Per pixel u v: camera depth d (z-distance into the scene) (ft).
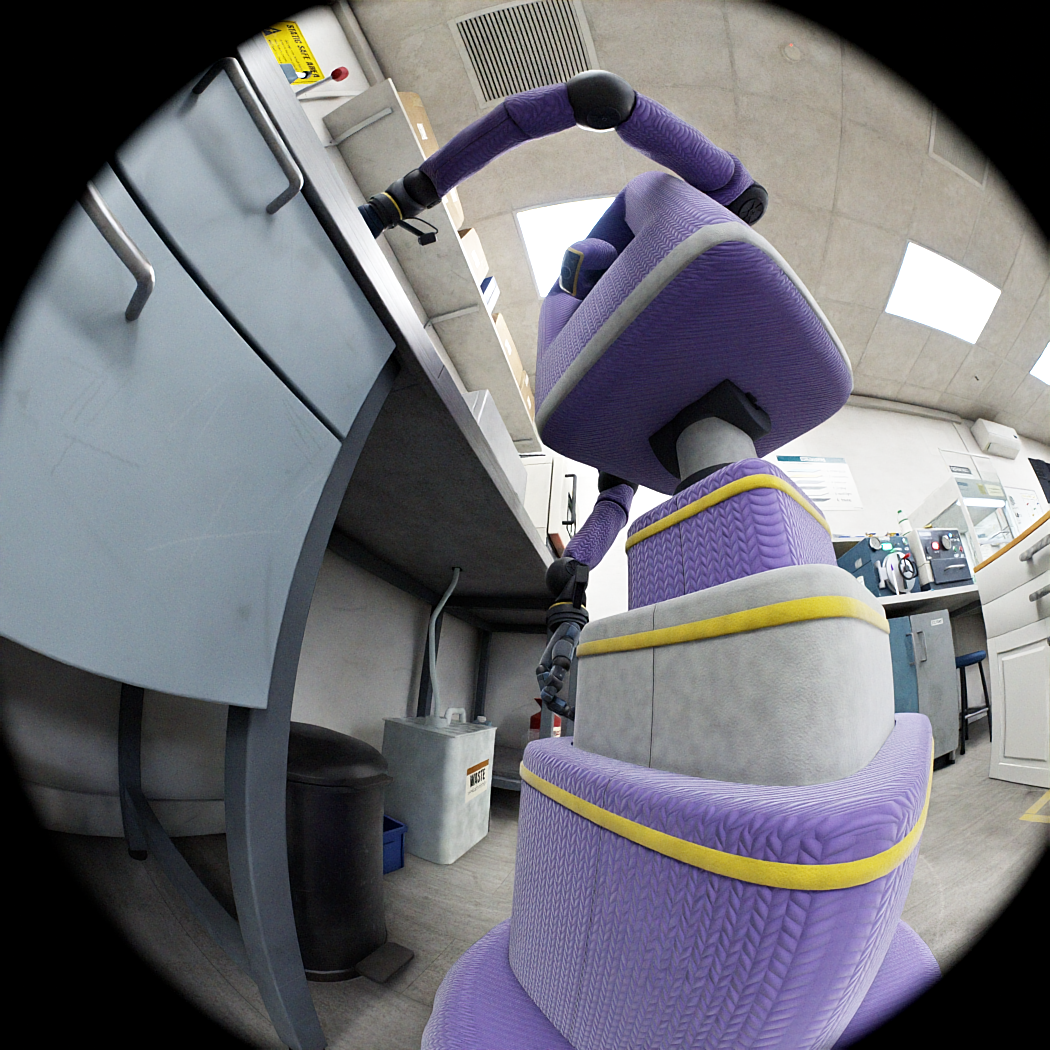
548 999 0.364
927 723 0.463
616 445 1.489
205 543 0.417
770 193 2.915
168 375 0.297
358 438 0.945
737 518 0.775
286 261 0.475
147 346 0.237
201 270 0.282
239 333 0.436
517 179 3.506
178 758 1.066
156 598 0.310
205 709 1.404
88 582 0.184
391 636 3.710
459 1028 0.249
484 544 2.691
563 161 3.180
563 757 0.768
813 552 0.742
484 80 1.767
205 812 1.071
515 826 2.916
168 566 0.339
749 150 2.330
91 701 0.572
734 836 0.321
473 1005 0.346
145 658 0.272
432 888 1.521
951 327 3.185
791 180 2.531
